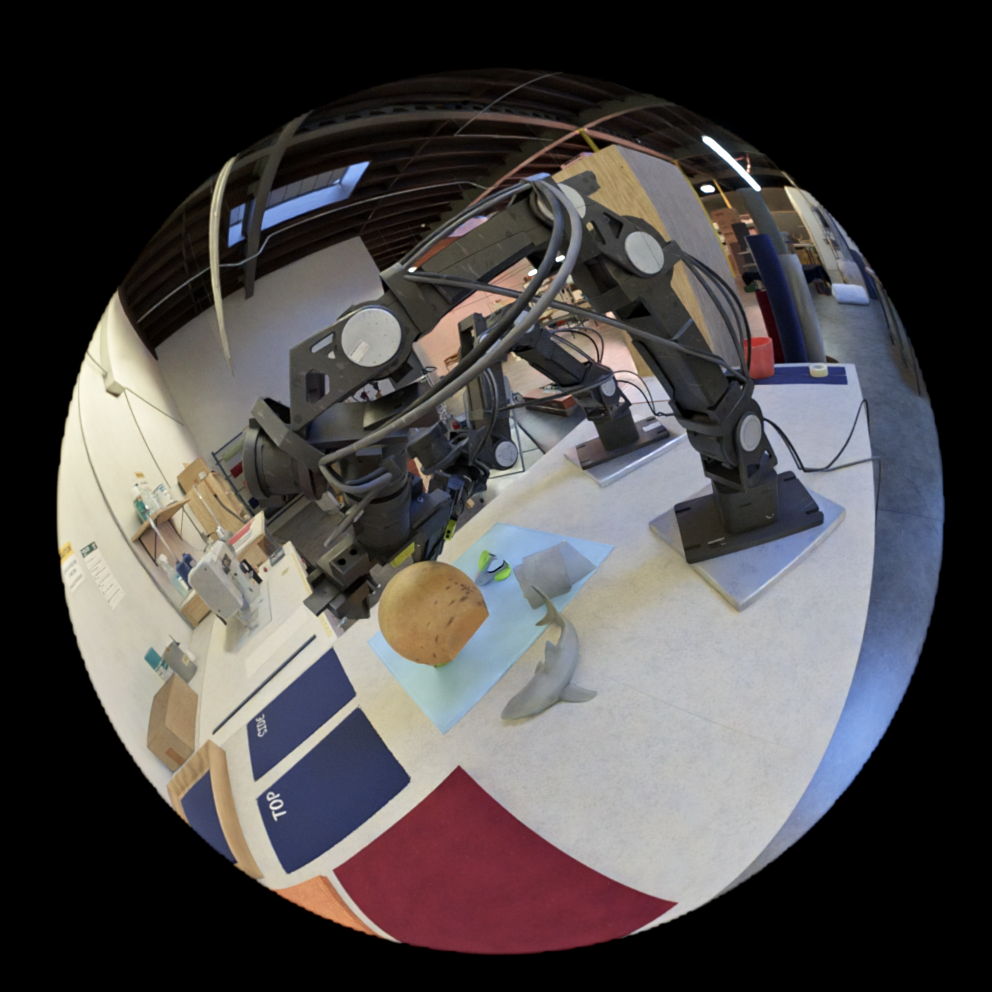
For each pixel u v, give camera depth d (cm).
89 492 84.2
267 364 609.2
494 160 560.8
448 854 24.9
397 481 29.2
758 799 18.1
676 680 33.6
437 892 20.6
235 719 60.7
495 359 14.4
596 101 323.6
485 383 58.4
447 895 20.1
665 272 26.4
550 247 14.9
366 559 31.0
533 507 79.7
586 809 26.1
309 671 65.6
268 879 20.3
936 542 54.5
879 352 168.7
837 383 57.5
